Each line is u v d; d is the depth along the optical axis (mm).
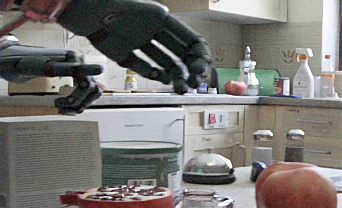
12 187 663
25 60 580
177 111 2376
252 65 2849
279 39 3303
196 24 3205
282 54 3309
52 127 676
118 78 2915
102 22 463
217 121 2578
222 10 2875
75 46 2704
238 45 3470
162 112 2322
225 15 3039
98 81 2700
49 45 2607
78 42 2710
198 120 2522
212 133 2584
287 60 3294
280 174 608
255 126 2776
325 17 3104
